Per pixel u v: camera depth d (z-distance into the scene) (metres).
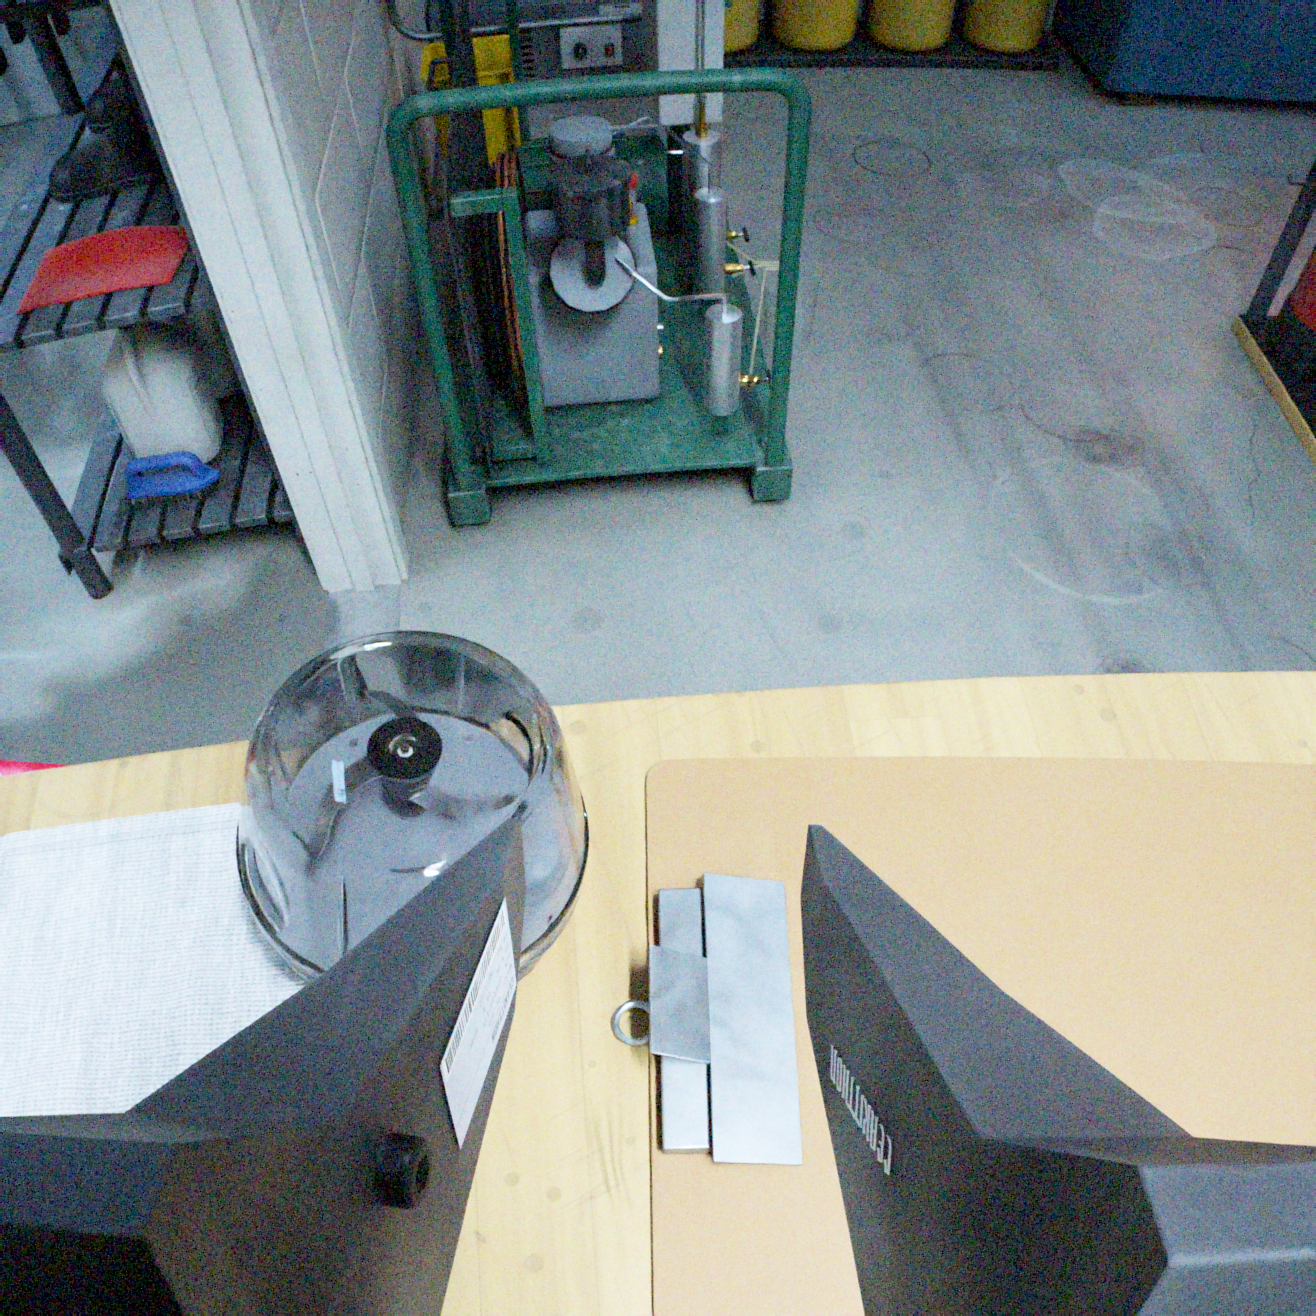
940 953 0.097
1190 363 1.917
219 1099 0.077
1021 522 1.727
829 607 1.655
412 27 2.003
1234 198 2.200
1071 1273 0.061
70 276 1.303
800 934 0.413
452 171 1.315
